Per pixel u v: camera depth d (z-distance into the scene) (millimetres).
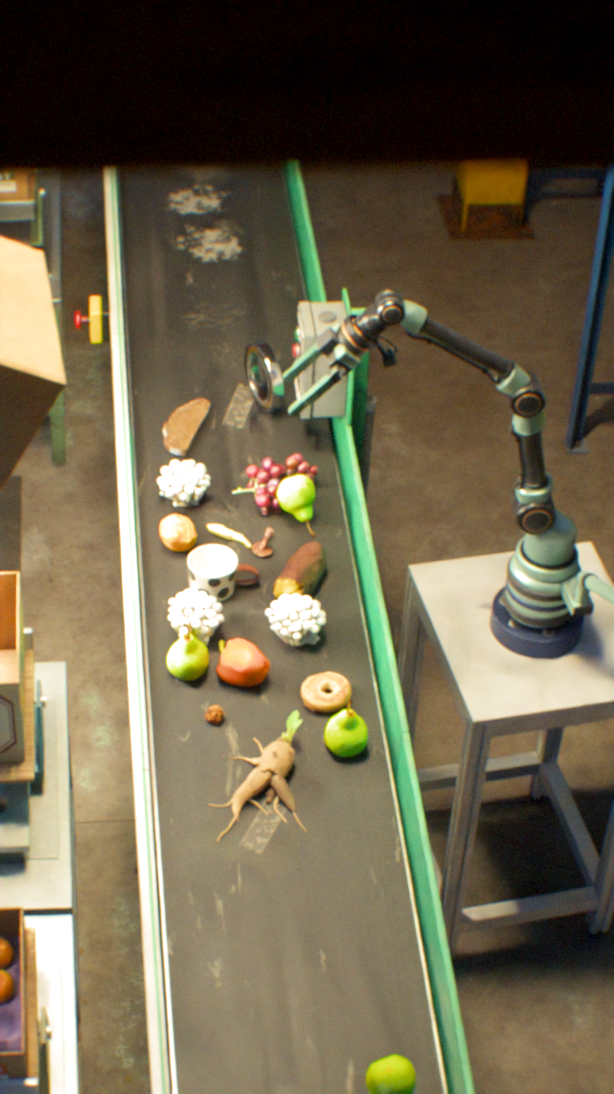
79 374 5509
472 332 5711
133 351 4239
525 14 621
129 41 617
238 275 4460
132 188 4721
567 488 5217
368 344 3223
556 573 3576
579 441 5337
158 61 623
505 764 4318
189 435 4014
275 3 612
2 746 3486
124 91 630
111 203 4604
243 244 4554
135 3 608
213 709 3450
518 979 4079
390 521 5097
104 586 4891
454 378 5547
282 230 4602
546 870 4289
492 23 623
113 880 4235
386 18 619
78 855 4281
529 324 5752
